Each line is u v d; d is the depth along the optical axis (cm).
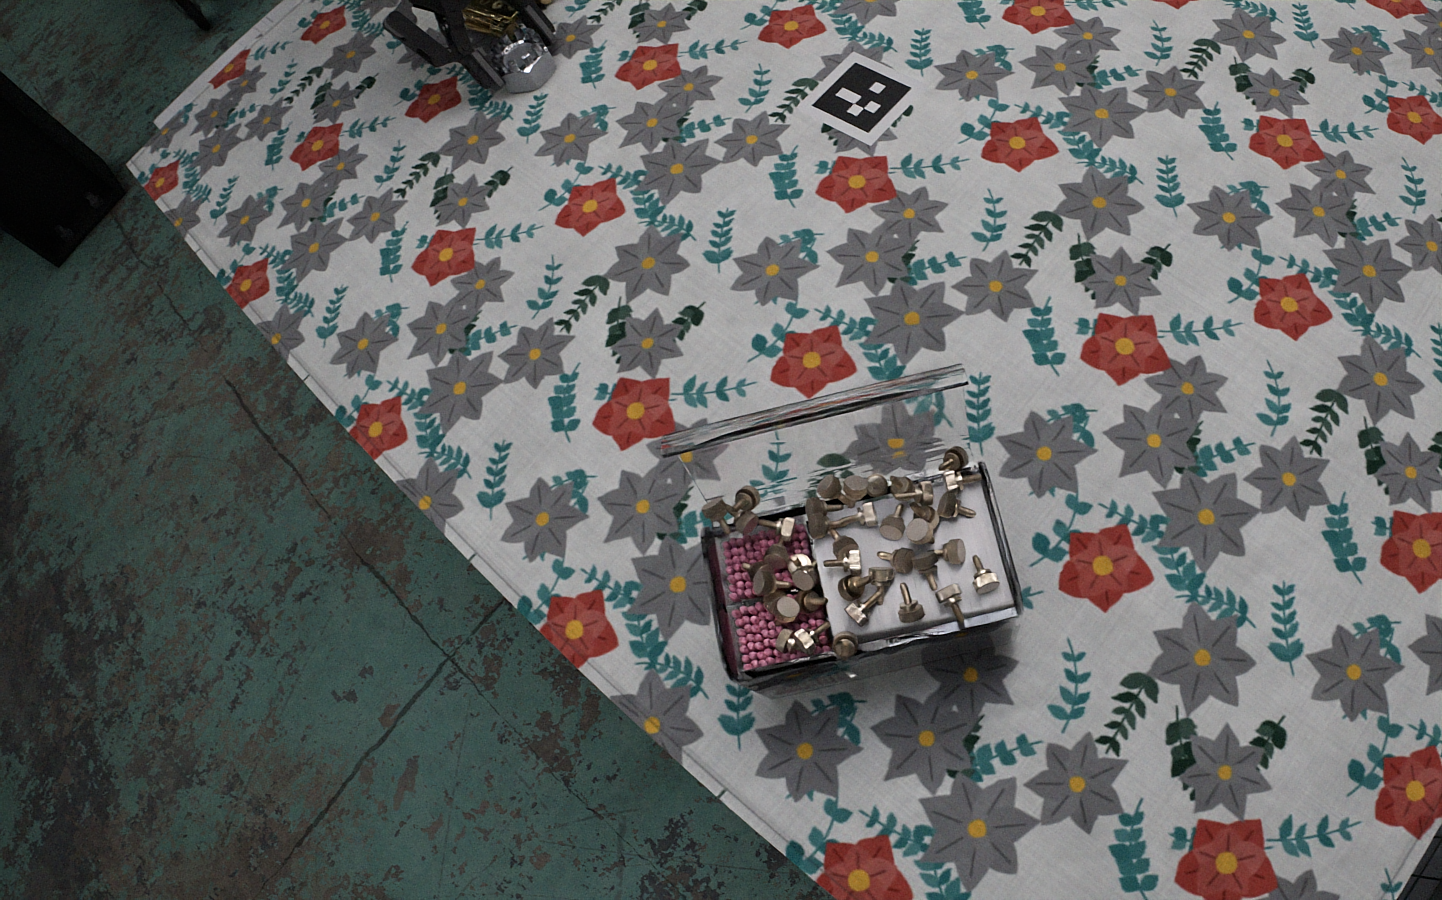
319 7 73.8
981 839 46.2
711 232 60.2
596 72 66.6
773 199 60.9
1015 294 57.2
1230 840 45.4
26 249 163.7
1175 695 48.3
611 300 58.8
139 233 160.5
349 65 70.0
